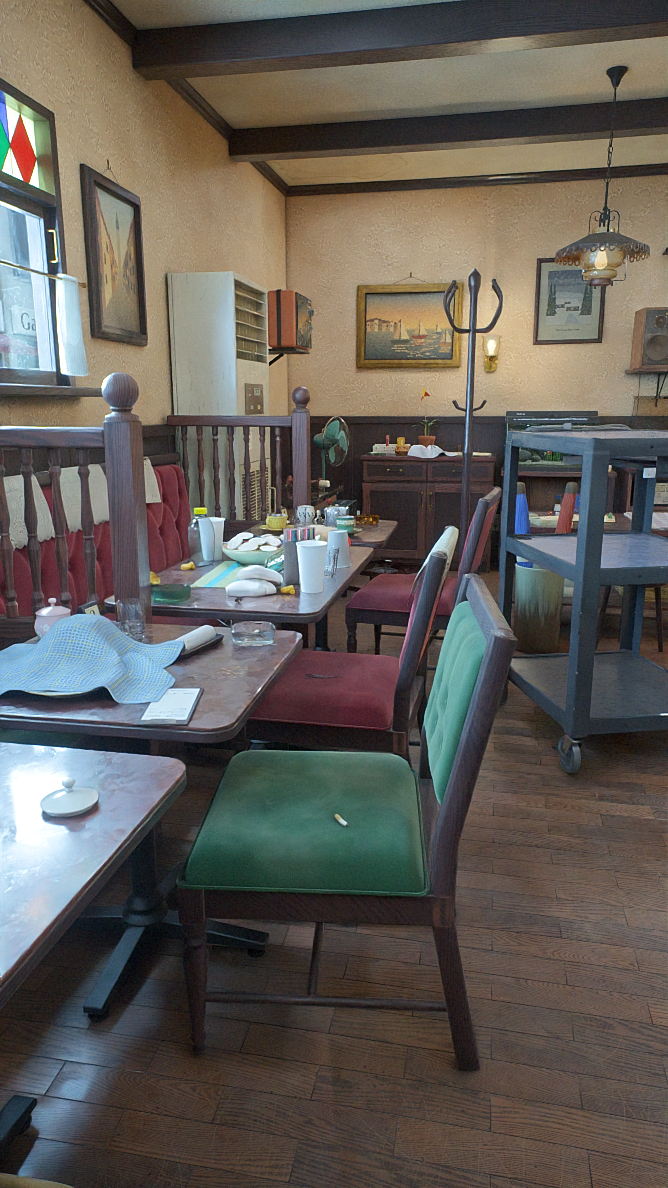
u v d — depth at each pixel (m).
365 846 1.436
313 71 3.803
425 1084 1.447
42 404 2.858
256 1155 1.316
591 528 2.401
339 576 2.519
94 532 2.964
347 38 3.255
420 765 1.827
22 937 0.827
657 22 3.051
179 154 3.950
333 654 2.511
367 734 2.112
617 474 5.796
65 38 2.928
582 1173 1.290
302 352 4.774
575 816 2.365
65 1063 1.496
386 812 1.546
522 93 4.084
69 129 2.970
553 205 5.506
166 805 1.131
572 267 5.553
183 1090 1.436
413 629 2.024
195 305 3.833
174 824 2.319
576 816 2.366
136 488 1.991
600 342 5.619
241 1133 1.354
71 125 2.983
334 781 1.672
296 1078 1.459
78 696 1.495
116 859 0.988
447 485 5.614
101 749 2.184
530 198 5.524
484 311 5.735
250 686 1.545
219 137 4.477
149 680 1.566
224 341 3.843
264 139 4.574
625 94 4.118
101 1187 1.268
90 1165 1.303
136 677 1.587
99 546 3.005
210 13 3.254
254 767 1.738
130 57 3.418
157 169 3.712
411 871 1.410
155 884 1.789
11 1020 1.599
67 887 0.910
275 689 2.209
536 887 2.022
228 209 4.664
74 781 1.085
